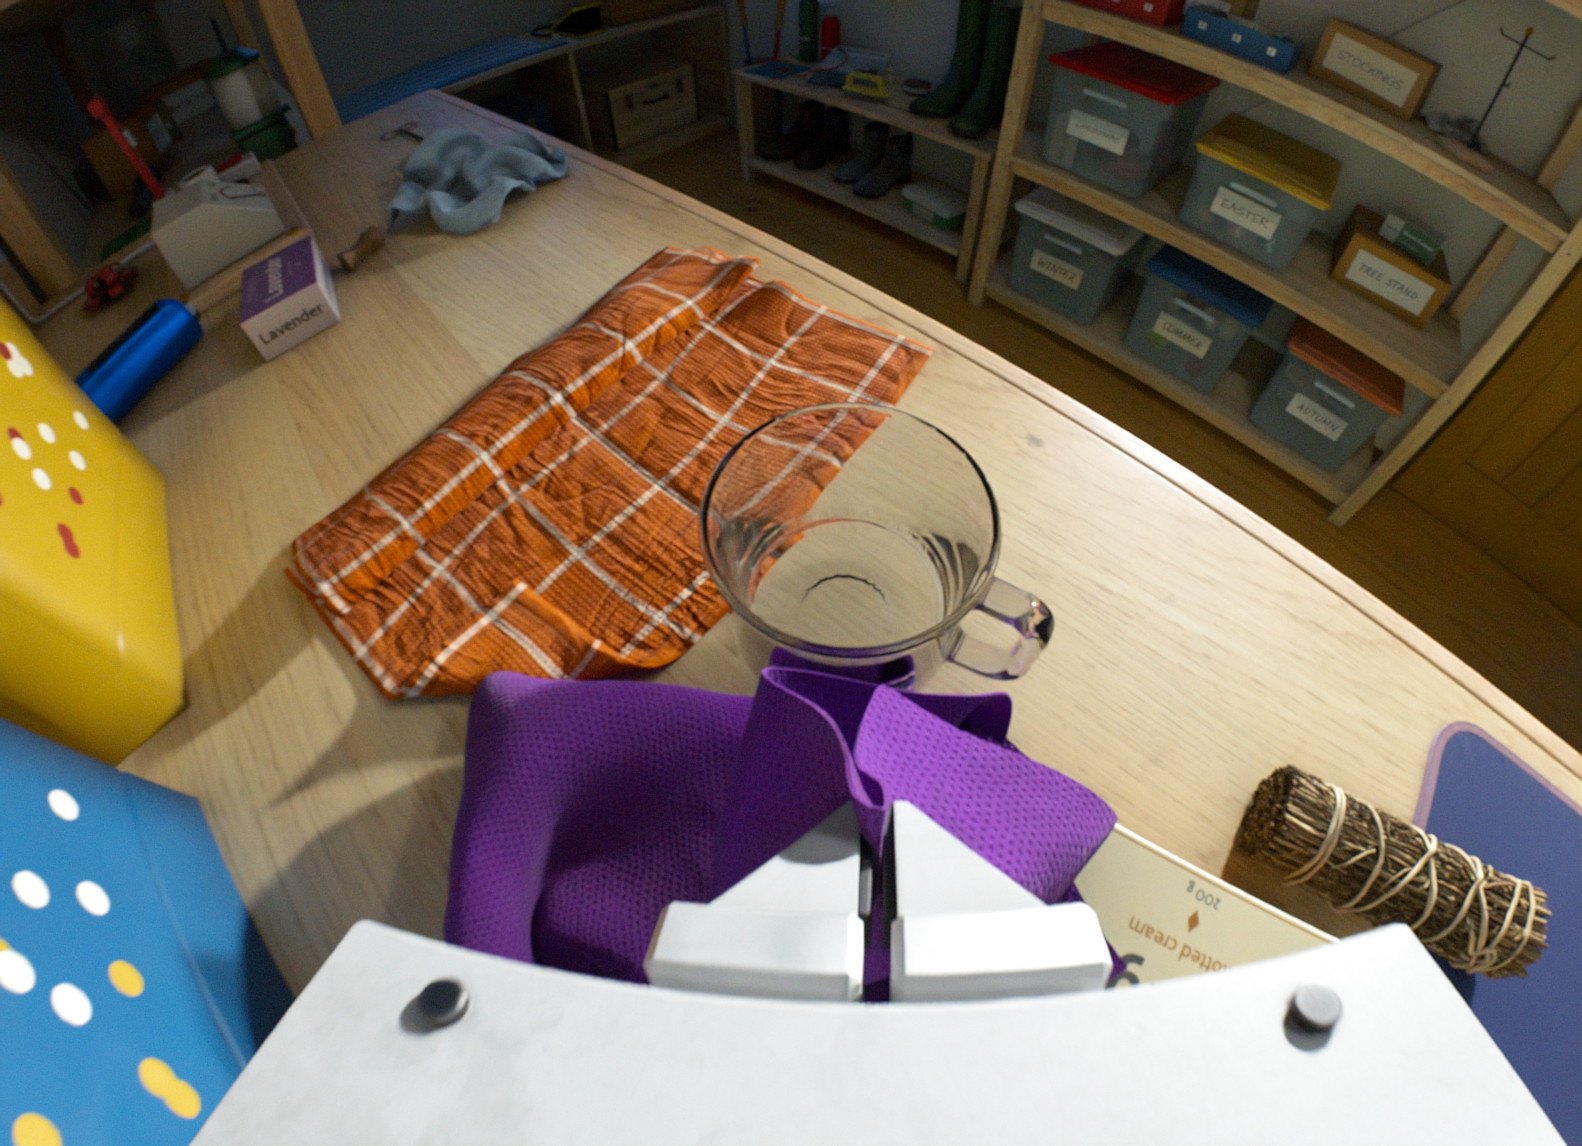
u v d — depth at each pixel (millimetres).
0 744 84
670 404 300
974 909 75
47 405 166
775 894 79
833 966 64
